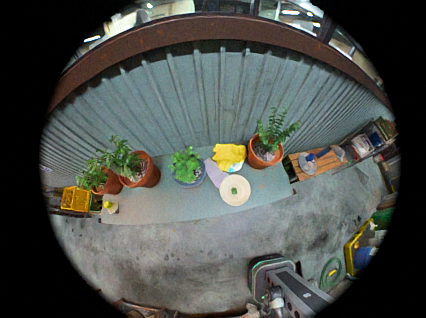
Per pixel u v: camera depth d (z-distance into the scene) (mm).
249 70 338
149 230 1082
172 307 622
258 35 205
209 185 543
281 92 445
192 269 902
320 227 1063
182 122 524
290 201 1265
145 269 839
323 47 202
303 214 1173
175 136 608
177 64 276
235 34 202
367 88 319
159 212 472
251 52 274
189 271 888
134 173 380
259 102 494
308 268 822
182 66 287
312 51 228
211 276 870
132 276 758
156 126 487
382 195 1100
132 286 683
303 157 1067
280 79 369
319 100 498
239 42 241
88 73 155
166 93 362
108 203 408
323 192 1295
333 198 1237
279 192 523
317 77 353
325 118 674
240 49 263
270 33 196
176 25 156
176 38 188
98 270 661
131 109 369
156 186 533
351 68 241
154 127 503
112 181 430
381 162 1379
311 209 1194
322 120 702
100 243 880
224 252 1008
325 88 411
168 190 526
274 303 304
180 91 362
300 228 1092
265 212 1215
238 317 493
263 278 681
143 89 315
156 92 336
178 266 908
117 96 288
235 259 968
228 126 627
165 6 1322
